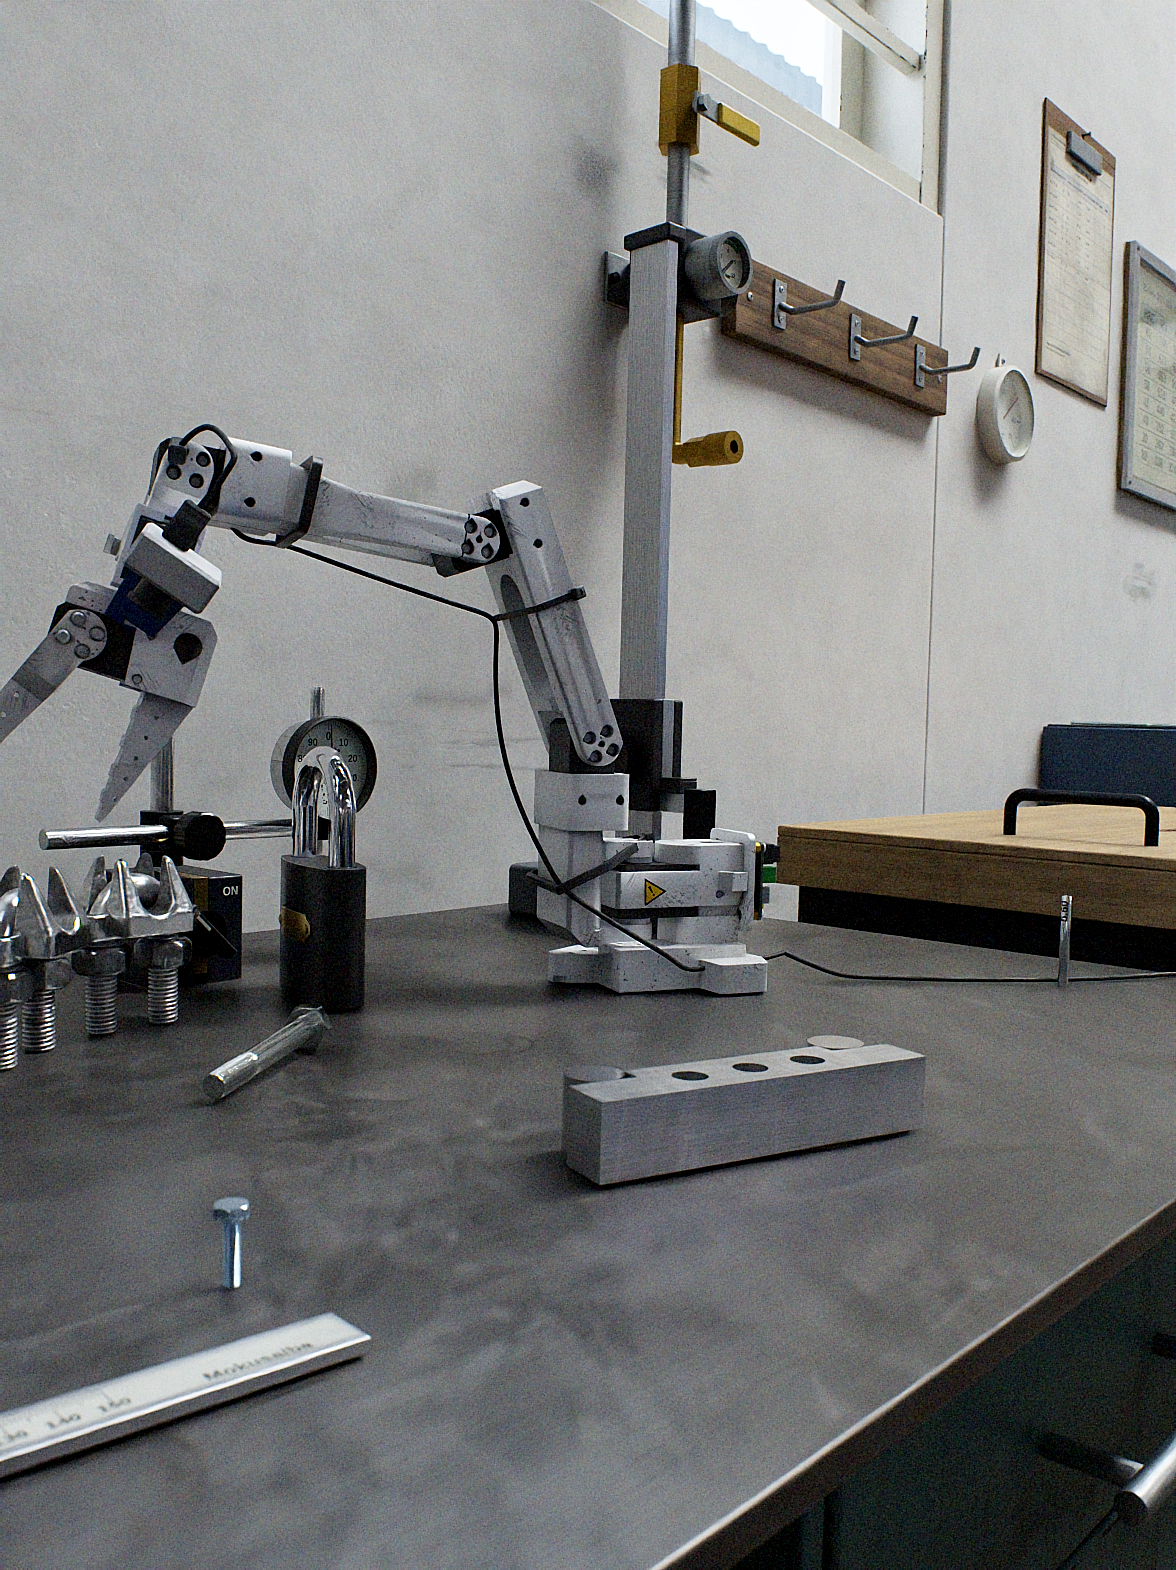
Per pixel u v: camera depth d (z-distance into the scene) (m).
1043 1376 0.469
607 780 0.673
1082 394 1.762
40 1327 0.301
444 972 0.739
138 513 0.573
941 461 1.494
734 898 0.718
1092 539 1.818
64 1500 0.235
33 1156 0.417
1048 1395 0.474
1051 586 1.728
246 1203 0.326
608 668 1.100
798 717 1.310
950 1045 0.598
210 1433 0.259
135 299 0.775
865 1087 0.453
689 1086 0.420
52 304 0.739
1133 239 1.874
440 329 0.947
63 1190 0.388
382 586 0.922
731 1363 0.294
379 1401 0.274
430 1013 0.636
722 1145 0.424
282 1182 0.401
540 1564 0.221
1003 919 0.981
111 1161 0.415
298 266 0.856
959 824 1.153
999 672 1.630
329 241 0.873
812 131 1.291
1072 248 1.714
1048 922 0.958
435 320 0.943
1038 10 1.619
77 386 0.752
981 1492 0.437
